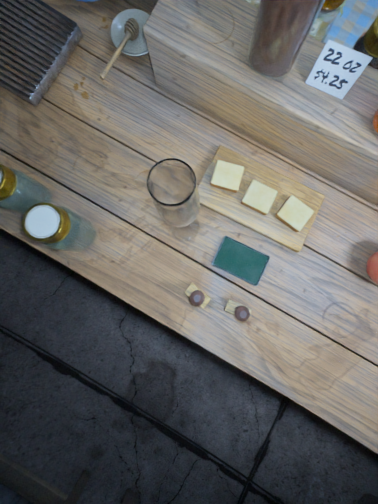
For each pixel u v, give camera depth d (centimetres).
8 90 46.3
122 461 118.8
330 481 118.8
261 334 42.2
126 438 119.8
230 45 35.9
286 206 41.3
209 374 123.4
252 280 42.1
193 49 35.8
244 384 123.0
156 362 123.8
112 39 46.2
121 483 117.8
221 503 117.3
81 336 124.9
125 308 126.7
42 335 124.8
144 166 45.3
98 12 48.6
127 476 118.1
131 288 42.9
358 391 41.3
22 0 46.3
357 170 39.2
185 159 45.6
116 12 48.7
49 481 117.8
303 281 43.2
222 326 42.3
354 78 32.7
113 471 118.3
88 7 48.7
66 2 48.7
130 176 45.1
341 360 41.9
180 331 42.2
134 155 45.5
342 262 43.7
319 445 120.3
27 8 48.2
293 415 121.6
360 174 39.7
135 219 44.2
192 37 36.0
